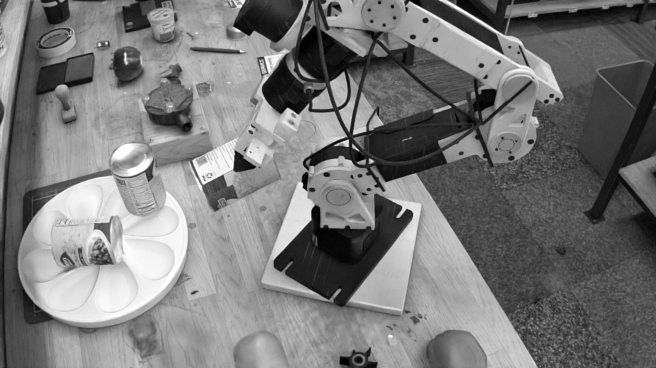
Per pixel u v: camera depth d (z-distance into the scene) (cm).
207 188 71.3
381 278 83.5
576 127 250.7
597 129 221.9
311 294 81.8
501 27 291.0
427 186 223.0
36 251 84.4
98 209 92.2
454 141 62.4
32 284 79.6
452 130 69.1
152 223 91.2
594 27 320.5
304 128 109.3
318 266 83.7
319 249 85.9
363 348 77.2
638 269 193.3
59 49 128.1
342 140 68.2
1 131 60.8
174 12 128.4
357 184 73.6
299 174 100.7
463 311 81.3
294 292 82.6
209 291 83.4
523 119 65.2
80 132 108.4
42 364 72.7
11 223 91.3
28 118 111.9
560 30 314.3
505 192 221.1
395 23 56.0
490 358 75.7
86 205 93.2
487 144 67.7
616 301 183.7
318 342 77.8
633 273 192.1
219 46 129.7
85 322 75.8
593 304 183.3
